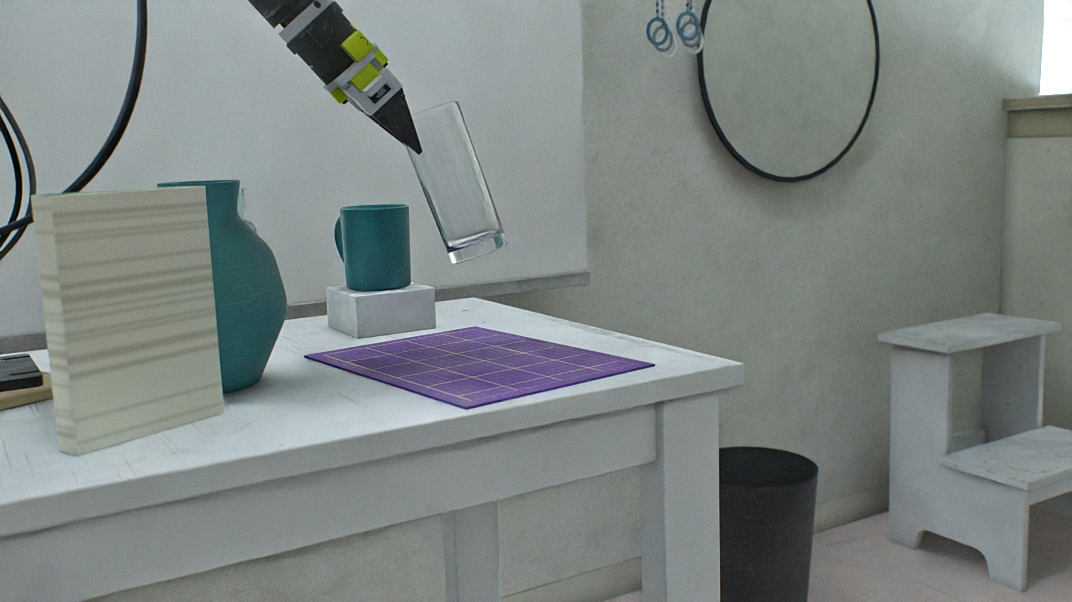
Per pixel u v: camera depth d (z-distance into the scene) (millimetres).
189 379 811
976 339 2192
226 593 1688
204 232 814
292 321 1285
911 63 2421
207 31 1451
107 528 711
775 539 1913
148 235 772
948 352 2145
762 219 2227
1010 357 2416
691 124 2093
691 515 985
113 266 750
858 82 2285
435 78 1644
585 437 920
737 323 2223
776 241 2256
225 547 756
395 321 1172
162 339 788
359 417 815
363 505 811
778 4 2134
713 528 1002
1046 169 2551
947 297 2592
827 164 2262
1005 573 2116
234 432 784
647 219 2061
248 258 891
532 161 1757
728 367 955
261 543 771
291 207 1543
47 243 717
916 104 2447
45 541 691
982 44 2549
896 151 2429
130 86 800
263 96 1503
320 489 791
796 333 2322
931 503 2256
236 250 886
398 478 825
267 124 1510
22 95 1339
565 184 1798
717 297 2184
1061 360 2572
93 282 737
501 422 830
